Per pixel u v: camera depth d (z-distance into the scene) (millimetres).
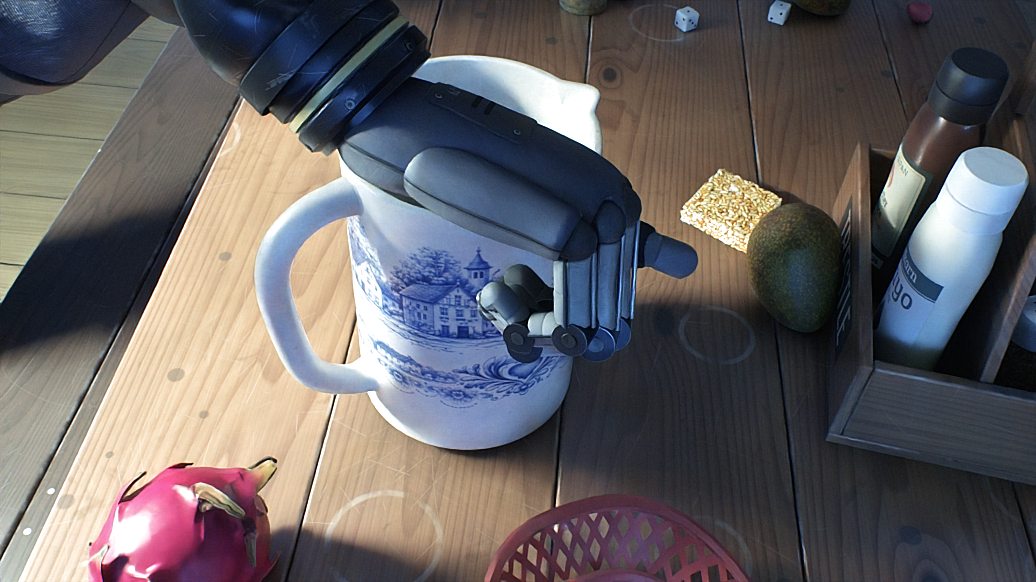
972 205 584
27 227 1848
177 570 527
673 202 862
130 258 1194
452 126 344
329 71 334
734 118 948
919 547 645
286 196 842
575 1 1048
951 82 658
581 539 608
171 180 1292
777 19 1062
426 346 592
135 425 678
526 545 589
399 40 343
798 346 757
